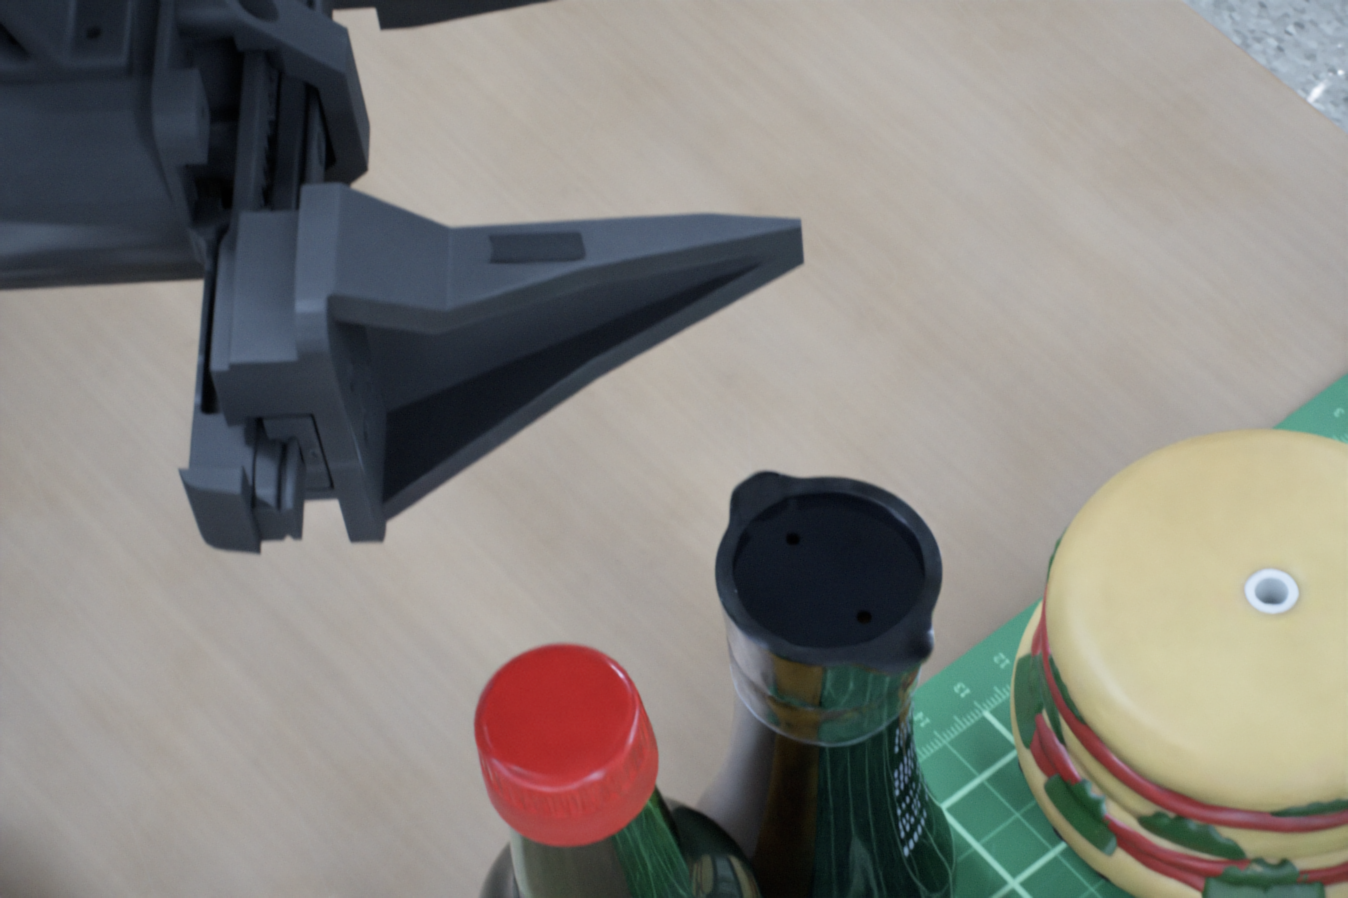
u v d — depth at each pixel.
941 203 0.921
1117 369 0.891
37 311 0.896
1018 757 0.798
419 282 0.541
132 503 0.863
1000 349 0.894
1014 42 0.953
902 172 0.926
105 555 0.855
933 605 0.684
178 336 0.892
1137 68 0.948
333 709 0.831
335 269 0.529
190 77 0.552
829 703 0.692
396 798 0.818
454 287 0.545
